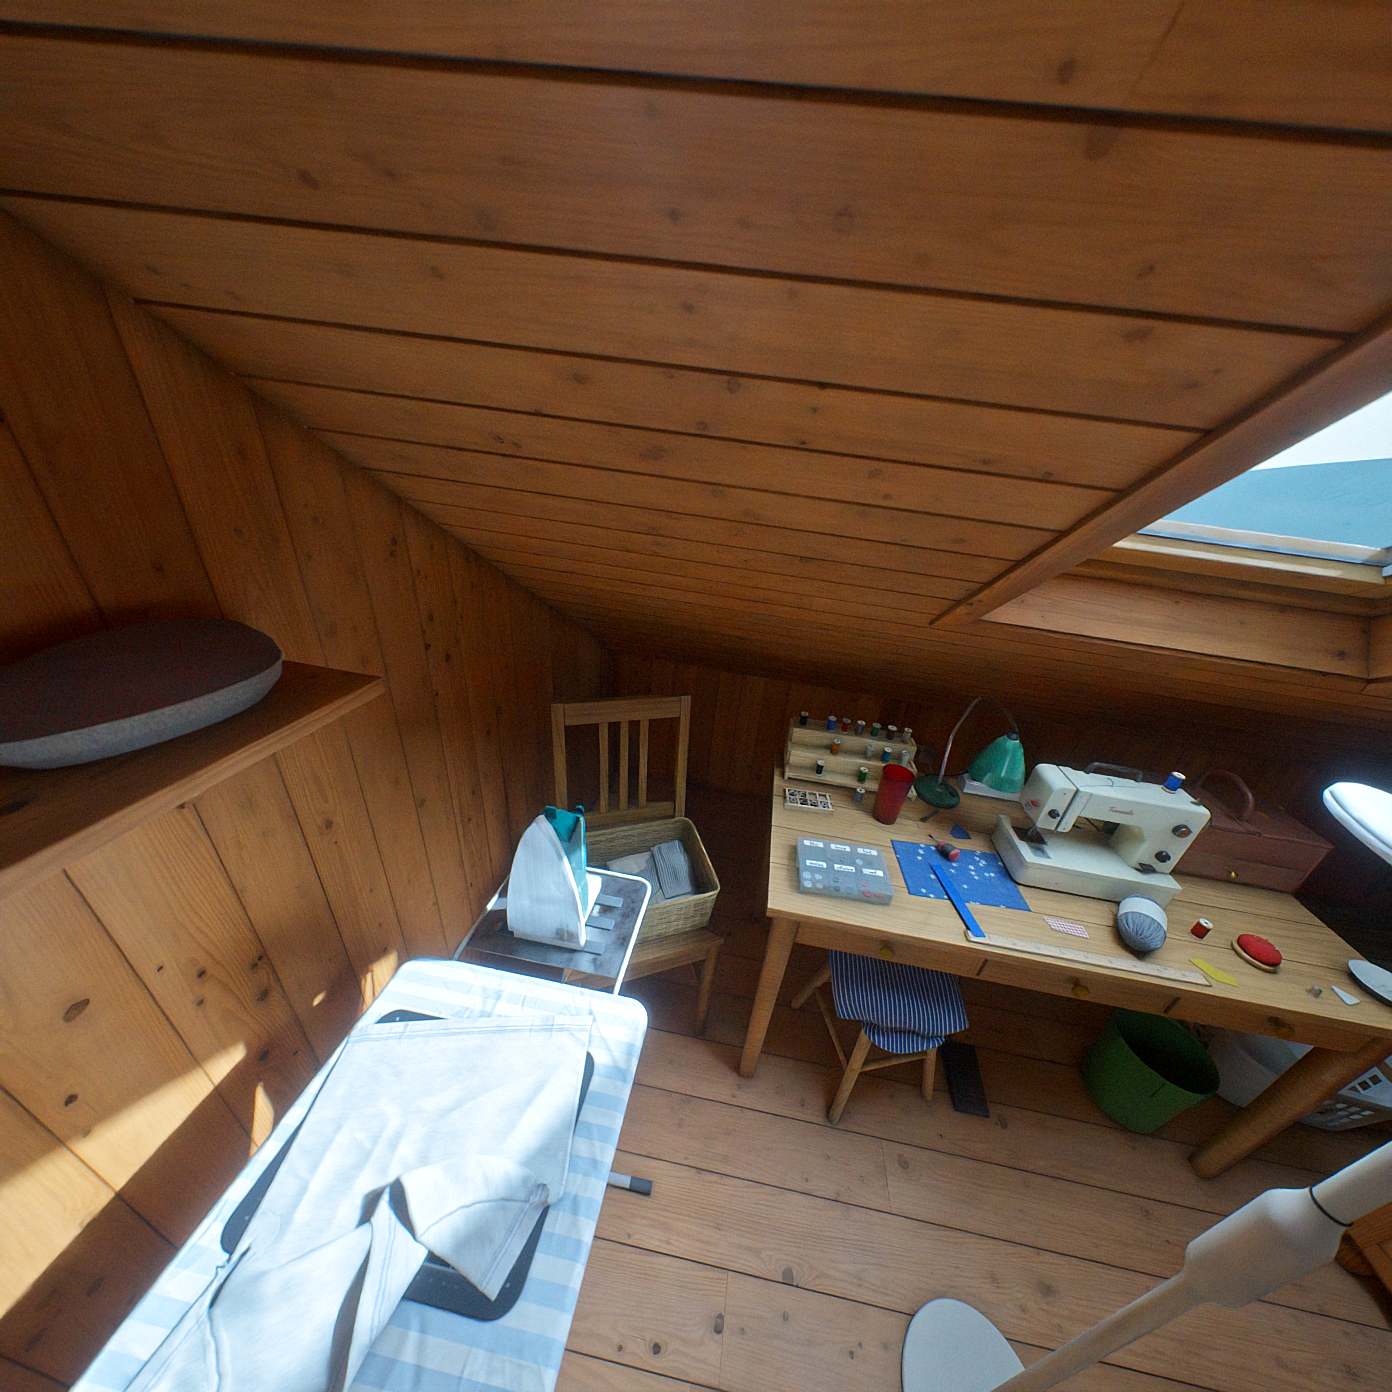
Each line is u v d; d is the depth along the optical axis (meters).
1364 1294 1.123
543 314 0.405
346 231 0.362
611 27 0.231
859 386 0.428
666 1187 1.143
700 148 0.272
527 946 0.753
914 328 0.360
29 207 0.388
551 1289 0.442
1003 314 0.337
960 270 0.313
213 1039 0.675
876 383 0.417
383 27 0.245
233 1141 0.731
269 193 0.342
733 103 0.251
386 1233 0.449
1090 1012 1.671
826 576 0.873
